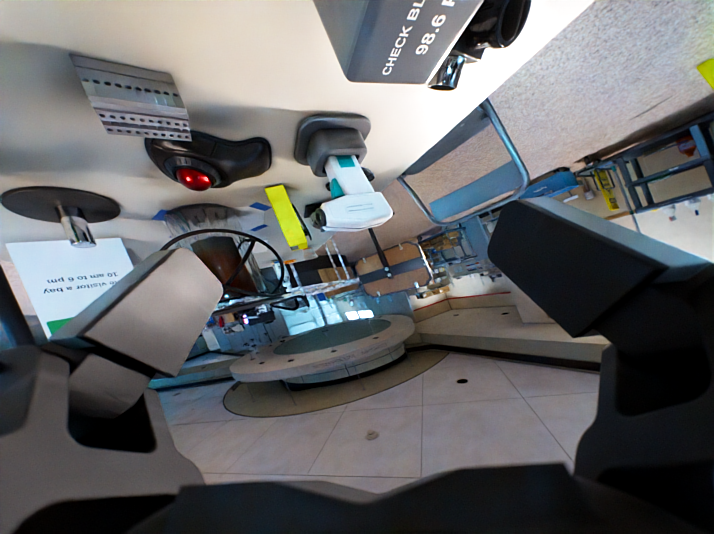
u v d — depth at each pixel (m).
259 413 4.711
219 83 0.220
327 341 6.180
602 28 1.008
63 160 0.258
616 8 0.931
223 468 3.217
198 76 0.209
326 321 10.905
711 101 2.074
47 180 0.280
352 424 3.464
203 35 0.181
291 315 10.578
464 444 2.526
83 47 0.170
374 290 0.517
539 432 2.424
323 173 0.355
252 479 2.847
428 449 2.589
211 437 4.225
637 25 1.040
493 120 0.758
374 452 2.762
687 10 1.030
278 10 0.178
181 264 0.062
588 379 3.074
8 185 0.272
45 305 0.392
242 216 0.513
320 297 4.710
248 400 5.627
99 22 0.159
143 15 0.161
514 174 0.867
